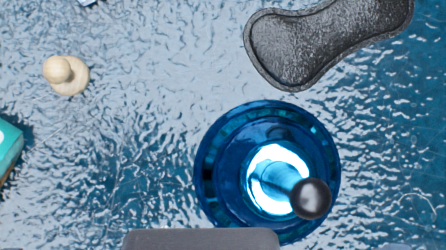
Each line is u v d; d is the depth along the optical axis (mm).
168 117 536
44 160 530
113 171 534
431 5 550
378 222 549
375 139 548
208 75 538
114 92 533
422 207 552
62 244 532
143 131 535
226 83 539
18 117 528
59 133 531
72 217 532
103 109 533
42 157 530
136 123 535
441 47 551
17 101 528
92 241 533
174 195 537
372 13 541
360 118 547
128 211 535
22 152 529
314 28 539
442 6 551
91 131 532
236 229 204
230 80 539
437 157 552
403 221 551
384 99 548
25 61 528
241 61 540
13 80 528
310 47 538
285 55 536
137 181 535
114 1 532
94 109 532
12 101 528
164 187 537
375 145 548
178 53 536
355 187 547
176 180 537
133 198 535
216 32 538
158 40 535
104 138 533
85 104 532
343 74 546
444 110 552
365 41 546
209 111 539
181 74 537
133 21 534
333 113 546
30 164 529
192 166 538
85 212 533
